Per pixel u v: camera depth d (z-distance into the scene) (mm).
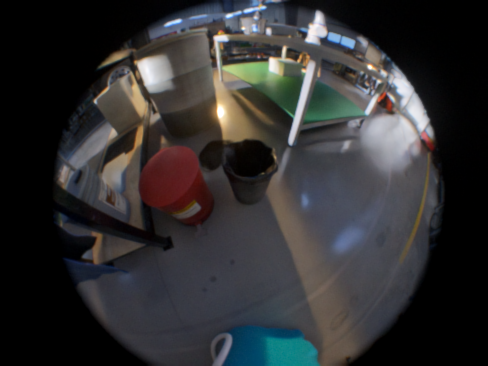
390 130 1429
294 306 592
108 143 941
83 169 317
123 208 557
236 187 655
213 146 1072
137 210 627
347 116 982
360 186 917
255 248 747
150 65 473
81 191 273
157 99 744
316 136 1145
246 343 361
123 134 968
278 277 673
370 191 898
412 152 1257
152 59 437
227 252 737
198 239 765
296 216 824
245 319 566
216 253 733
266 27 4477
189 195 533
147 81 594
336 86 1977
